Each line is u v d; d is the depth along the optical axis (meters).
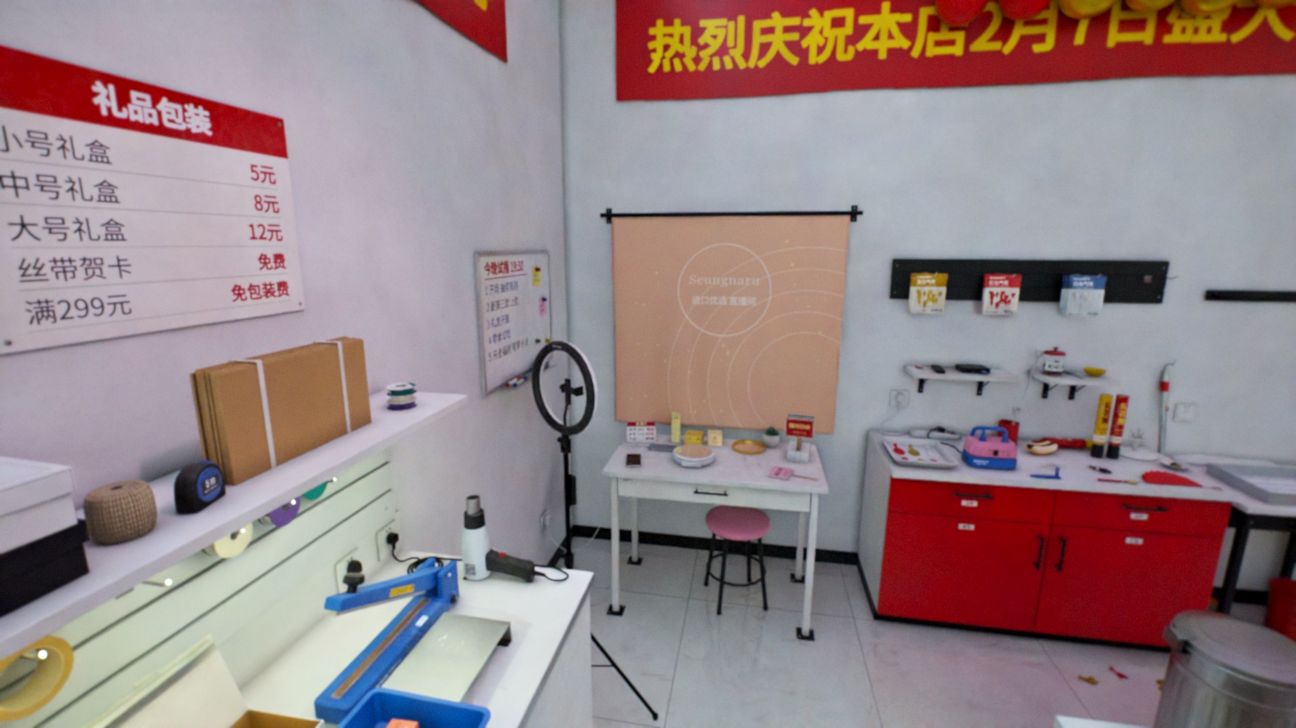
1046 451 2.599
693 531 3.286
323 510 1.360
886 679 2.303
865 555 2.902
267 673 1.196
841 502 3.077
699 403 3.056
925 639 2.538
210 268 1.068
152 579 0.966
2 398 0.775
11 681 0.777
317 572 1.350
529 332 2.611
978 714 2.126
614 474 2.551
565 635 1.336
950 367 2.814
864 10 2.591
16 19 0.771
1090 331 2.674
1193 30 2.358
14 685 0.784
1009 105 2.559
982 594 2.478
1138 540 2.306
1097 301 2.528
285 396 1.054
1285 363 2.539
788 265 2.821
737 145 2.825
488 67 2.141
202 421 0.948
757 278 2.863
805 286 2.824
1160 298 2.571
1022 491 2.360
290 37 1.233
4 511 0.606
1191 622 1.720
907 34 2.575
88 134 0.860
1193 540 2.264
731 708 2.162
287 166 1.235
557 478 3.115
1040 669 2.351
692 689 2.255
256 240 1.165
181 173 1.005
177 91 0.991
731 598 2.840
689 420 3.084
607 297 3.112
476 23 2.021
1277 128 2.377
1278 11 2.291
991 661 2.399
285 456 1.059
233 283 1.117
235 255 1.119
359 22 1.444
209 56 1.052
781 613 2.723
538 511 2.847
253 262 1.160
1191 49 2.373
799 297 2.841
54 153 0.818
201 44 1.036
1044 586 2.418
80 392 0.868
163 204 0.977
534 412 2.743
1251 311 2.526
